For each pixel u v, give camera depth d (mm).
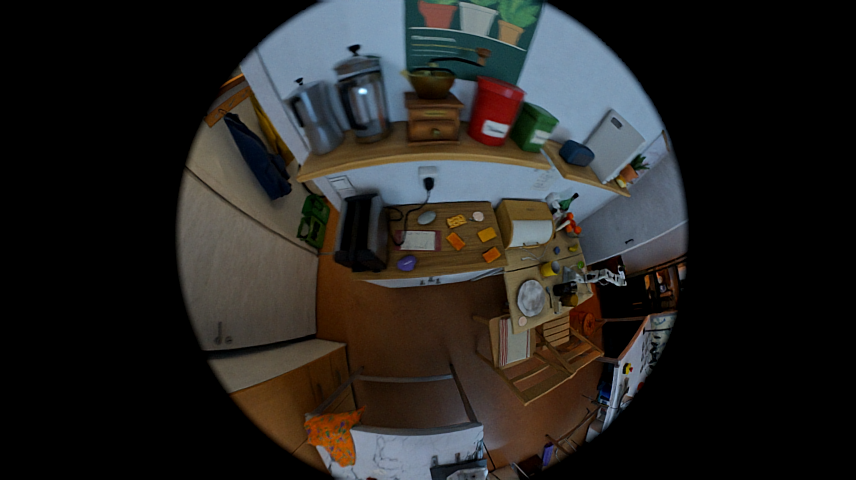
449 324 1241
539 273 715
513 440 578
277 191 822
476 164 521
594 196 717
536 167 307
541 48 120
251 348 387
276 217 928
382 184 574
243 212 505
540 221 690
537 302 644
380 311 1258
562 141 374
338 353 894
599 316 1172
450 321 1253
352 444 215
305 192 1360
